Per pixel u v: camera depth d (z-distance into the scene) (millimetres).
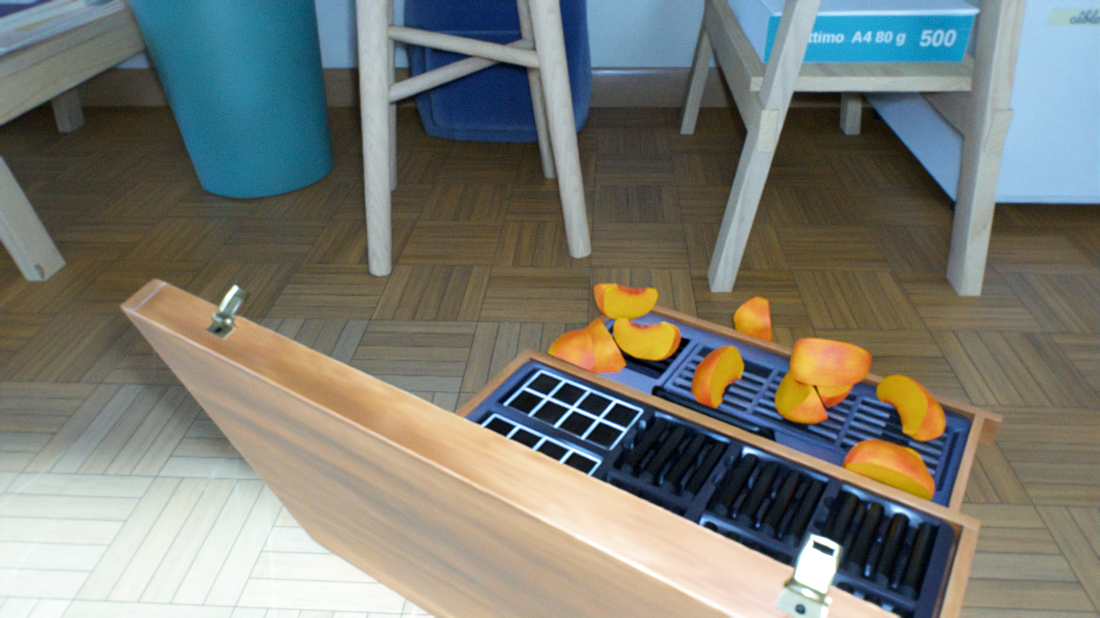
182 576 559
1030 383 723
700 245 961
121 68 1430
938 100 860
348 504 379
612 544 232
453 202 1079
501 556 296
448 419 276
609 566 238
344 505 385
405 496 311
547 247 964
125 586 552
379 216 876
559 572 270
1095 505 598
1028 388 717
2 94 884
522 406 628
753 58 838
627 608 257
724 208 1047
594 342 704
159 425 697
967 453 607
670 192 1093
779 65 723
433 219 1035
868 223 1002
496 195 1096
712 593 217
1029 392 713
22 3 1010
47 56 949
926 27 792
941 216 1014
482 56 889
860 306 838
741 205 806
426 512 311
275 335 321
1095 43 849
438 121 1207
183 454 665
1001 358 756
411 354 780
